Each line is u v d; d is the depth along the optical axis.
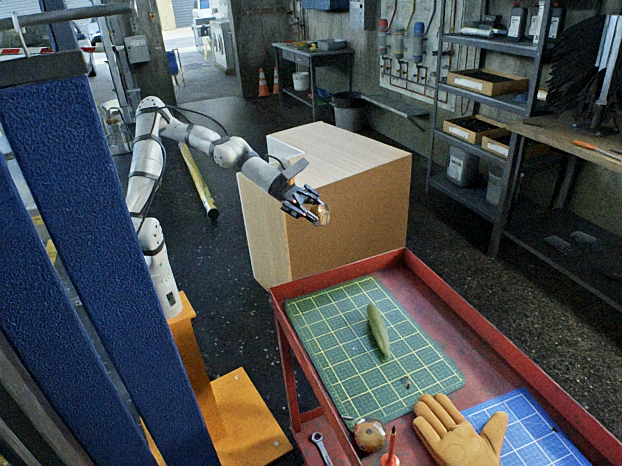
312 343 1.001
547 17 1.966
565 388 1.706
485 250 2.646
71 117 0.494
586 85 1.726
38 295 0.585
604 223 2.441
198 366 1.357
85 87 0.485
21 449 0.630
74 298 2.397
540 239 2.338
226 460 1.513
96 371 0.692
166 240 2.951
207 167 4.135
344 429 0.800
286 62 6.768
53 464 0.699
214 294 2.400
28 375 0.668
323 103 5.137
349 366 0.934
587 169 2.464
